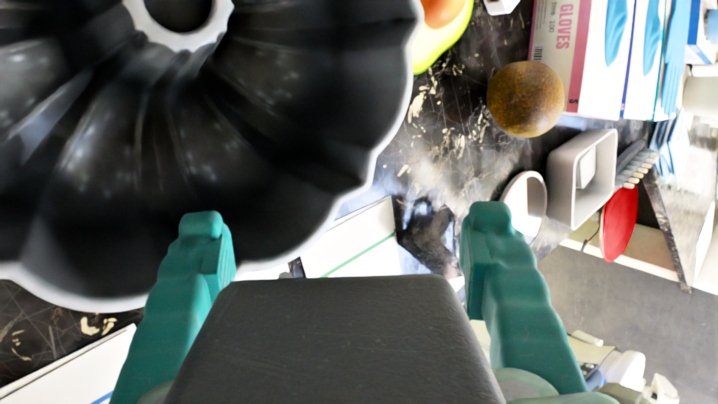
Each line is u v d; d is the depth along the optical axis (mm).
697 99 863
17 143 191
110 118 219
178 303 110
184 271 128
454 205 433
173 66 177
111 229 209
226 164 263
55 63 195
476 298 126
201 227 143
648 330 1908
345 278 52
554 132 530
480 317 127
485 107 429
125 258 188
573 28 409
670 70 567
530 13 443
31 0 180
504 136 461
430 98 376
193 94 238
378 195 364
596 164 596
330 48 258
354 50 243
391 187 371
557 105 348
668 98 584
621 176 655
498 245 133
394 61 225
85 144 216
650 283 1822
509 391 72
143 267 182
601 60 426
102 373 249
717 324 1598
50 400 231
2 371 214
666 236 1165
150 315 105
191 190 243
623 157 686
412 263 413
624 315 1998
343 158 235
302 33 269
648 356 1952
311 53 265
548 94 341
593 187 611
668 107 592
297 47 266
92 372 245
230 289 51
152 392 75
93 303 155
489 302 115
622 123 677
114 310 160
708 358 1674
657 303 1823
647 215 1905
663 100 569
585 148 505
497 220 141
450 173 418
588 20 395
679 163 832
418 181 391
